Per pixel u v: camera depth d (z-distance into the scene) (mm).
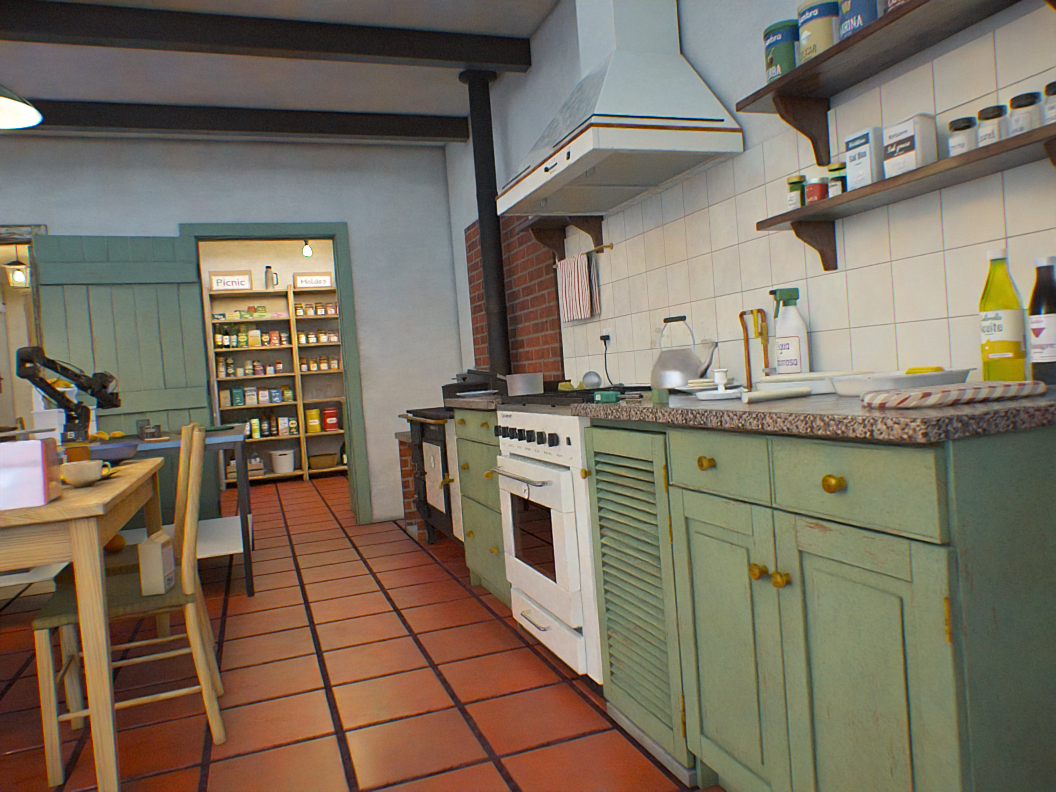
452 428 3732
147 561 2173
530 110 4012
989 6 1527
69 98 4256
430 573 3954
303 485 7889
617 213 3162
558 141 2489
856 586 1240
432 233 5647
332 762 2055
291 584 3950
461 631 3023
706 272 2595
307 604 3577
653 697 1951
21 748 2288
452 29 3770
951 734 1085
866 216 1916
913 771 1168
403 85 4438
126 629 3395
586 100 2457
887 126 1707
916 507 1114
